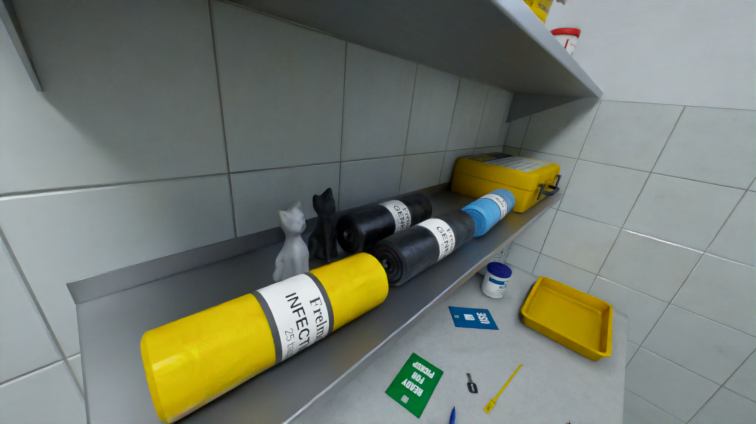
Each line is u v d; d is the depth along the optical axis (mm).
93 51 249
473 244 541
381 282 311
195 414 213
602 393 676
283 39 364
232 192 385
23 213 251
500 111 989
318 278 277
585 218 1000
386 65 513
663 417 973
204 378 194
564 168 1009
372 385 630
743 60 696
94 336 266
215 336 205
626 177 898
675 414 949
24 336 280
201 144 336
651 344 950
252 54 343
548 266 1122
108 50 255
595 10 860
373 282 304
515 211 752
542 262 1134
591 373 727
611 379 716
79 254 289
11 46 217
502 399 633
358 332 306
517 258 1202
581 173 977
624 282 963
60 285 287
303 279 272
